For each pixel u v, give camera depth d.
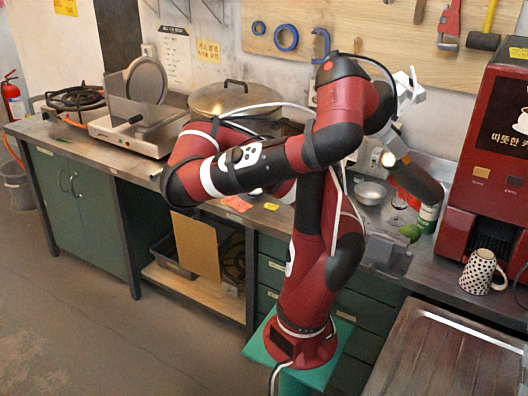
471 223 1.325
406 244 1.300
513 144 1.165
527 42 1.329
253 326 1.964
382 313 1.567
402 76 0.923
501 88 1.121
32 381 1.999
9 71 4.081
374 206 1.692
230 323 2.305
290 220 1.603
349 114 0.766
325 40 1.818
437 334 1.192
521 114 1.124
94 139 2.123
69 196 2.327
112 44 2.530
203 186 0.928
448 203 1.335
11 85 4.012
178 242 1.944
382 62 1.772
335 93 0.787
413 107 1.807
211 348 2.171
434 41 1.639
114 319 2.310
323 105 0.791
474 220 1.322
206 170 0.916
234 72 2.186
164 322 2.300
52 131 2.187
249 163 0.847
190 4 2.140
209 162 0.921
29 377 2.016
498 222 1.425
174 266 2.298
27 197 3.045
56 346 2.160
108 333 2.233
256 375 2.051
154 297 2.446
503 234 1.434
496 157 1.203
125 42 2.470
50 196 2.433
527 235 1.254
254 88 1.792
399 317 1.228
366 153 1.850
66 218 2.451
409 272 1.385
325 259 1.047
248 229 1.693
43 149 2.249
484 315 1.281
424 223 1.527
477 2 1.514
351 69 0.802
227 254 2.487
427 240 1.523
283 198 1.180
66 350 2.142
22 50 3.003
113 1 2.380
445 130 1.782
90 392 1.960
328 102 0.785
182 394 1.962
